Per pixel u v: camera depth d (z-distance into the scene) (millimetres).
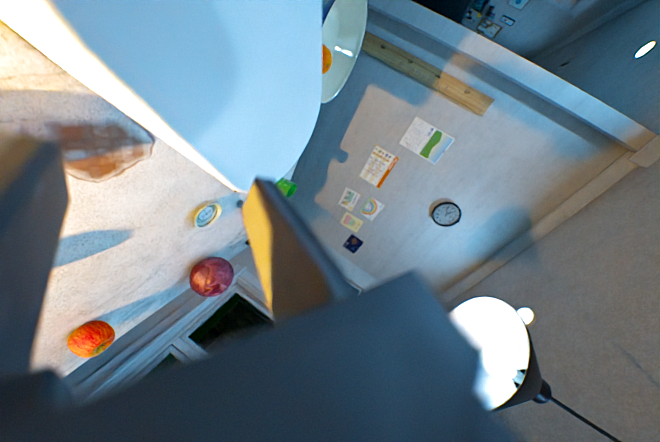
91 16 59
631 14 2551
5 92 193
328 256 55
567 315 1366
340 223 2841
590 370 1097
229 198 671
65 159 268
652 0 2309
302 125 222
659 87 1659
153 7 70
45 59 205
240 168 172
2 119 201
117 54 70
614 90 2127
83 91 246
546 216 1913
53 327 380
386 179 2359
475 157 1951
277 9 114
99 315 468
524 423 1214
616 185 1564
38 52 198
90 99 256
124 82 76
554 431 1073
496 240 2180
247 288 2065
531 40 4538
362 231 2761
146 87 83
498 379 499
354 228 2788
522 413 1256
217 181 573
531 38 4479
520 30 4442
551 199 1855
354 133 2282
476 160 1958
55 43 77
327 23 560
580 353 1182
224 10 91
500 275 2125
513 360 503
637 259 1192
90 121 269
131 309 557
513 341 496
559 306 1446
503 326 510
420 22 1643
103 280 427
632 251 1237
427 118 1969
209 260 706
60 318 384
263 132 171
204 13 85
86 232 345
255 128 159
